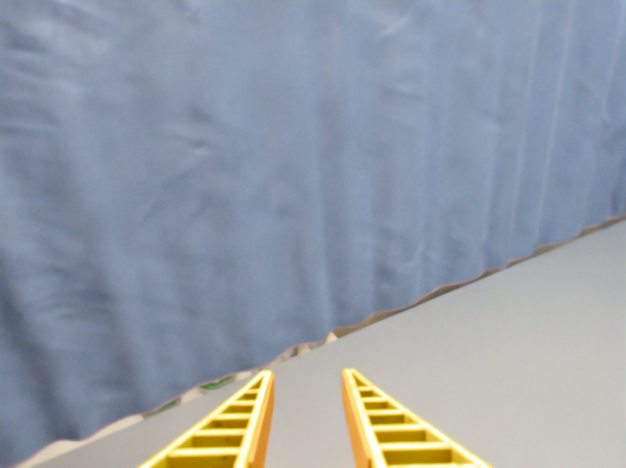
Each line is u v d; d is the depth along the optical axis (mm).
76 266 509
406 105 649
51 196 471
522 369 641
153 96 487
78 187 475
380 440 113
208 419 122
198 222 563
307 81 570
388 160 677
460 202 793
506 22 698
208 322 625
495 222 863
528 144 829
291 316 701
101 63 455
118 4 445
